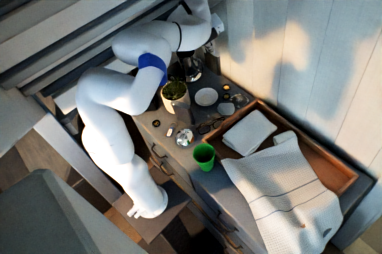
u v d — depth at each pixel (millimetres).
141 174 883
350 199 1041
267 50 1111
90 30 628
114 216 1958
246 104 1341
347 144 1085
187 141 1239
